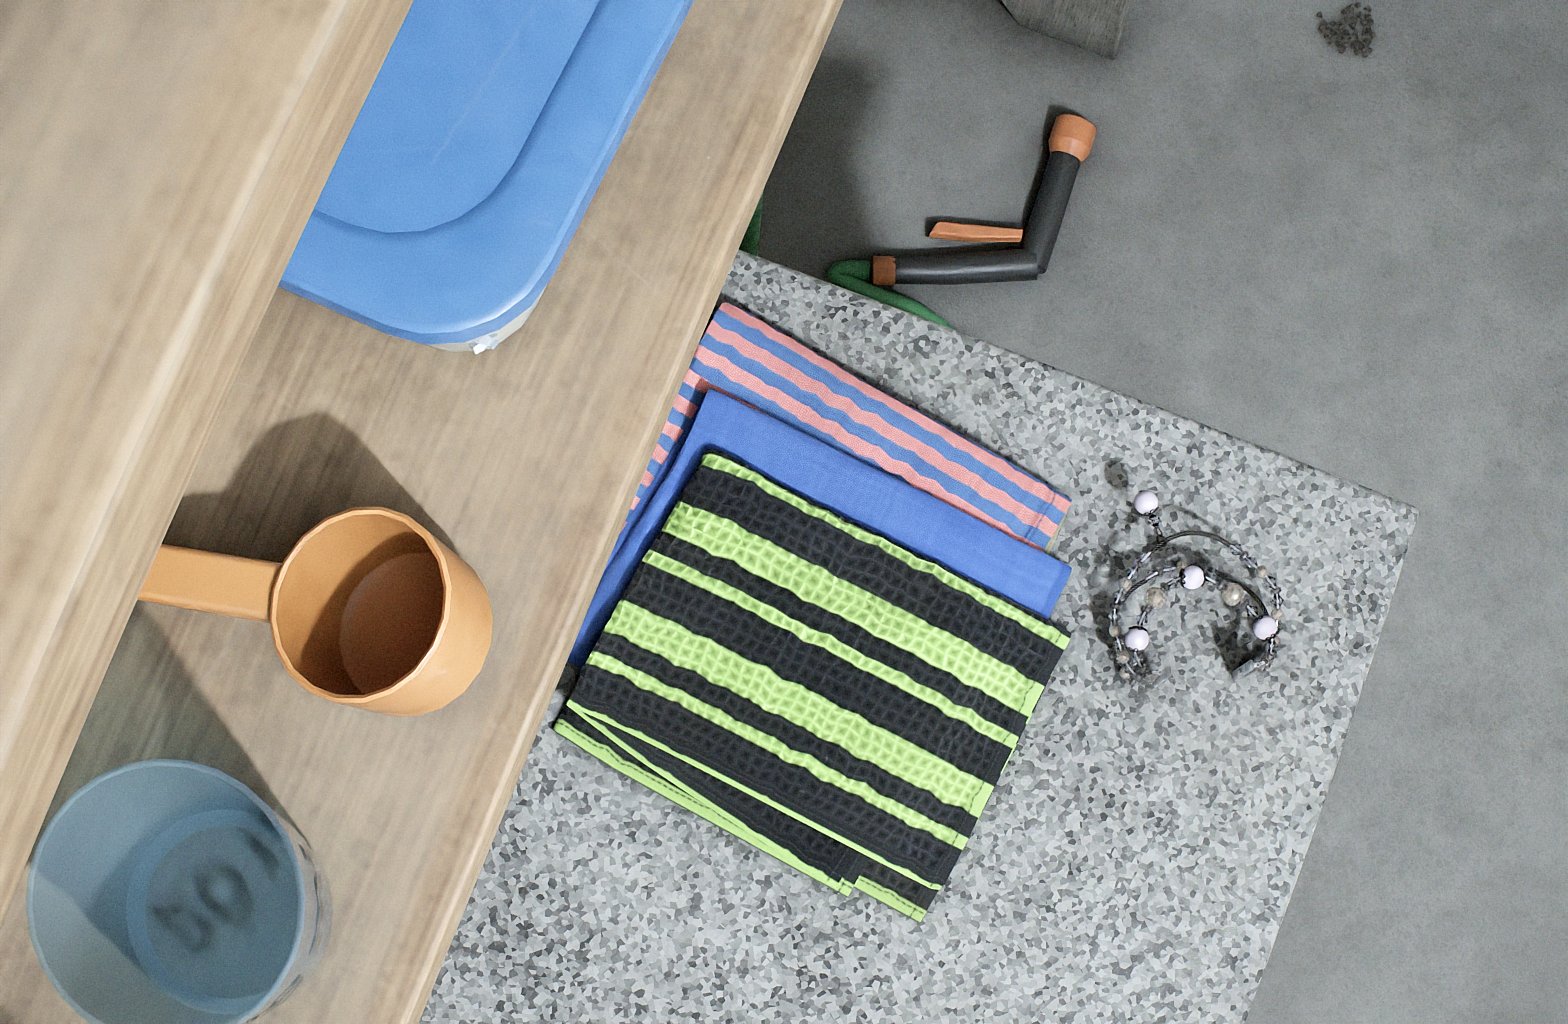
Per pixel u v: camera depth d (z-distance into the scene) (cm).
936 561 93.0
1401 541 95.3
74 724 21.0
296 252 45.8
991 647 92.7
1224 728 93.5
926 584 92.3
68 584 19.8
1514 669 180.6
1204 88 192.1
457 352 54.5
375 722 52.5
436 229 46.0
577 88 46.6
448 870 51.7
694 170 55.6
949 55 192.6
